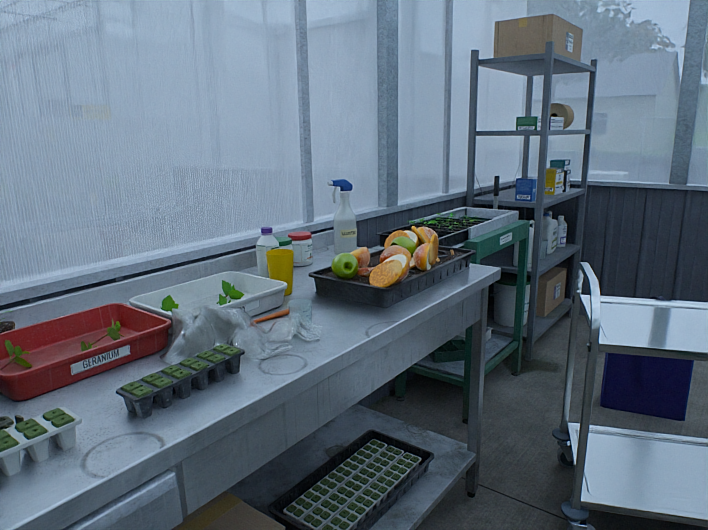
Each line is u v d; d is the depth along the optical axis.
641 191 3.478
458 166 3.149
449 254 1.766
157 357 1.103
